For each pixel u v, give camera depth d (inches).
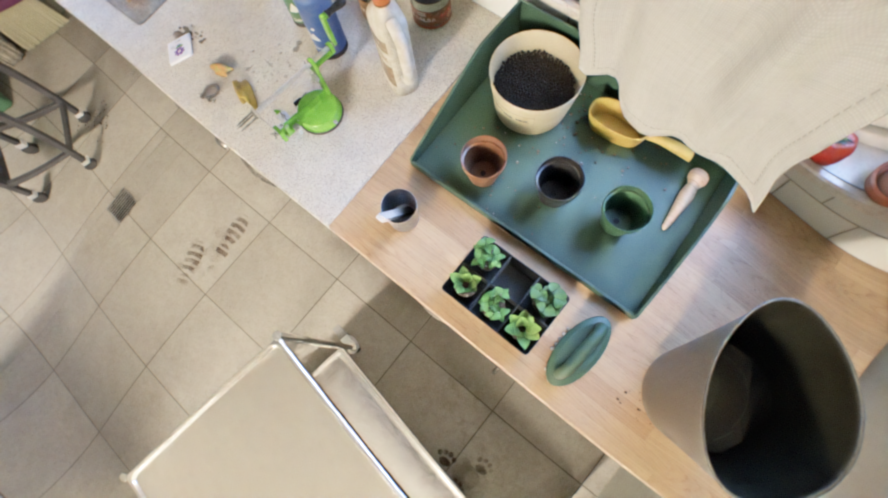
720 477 22.59
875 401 30.00
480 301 31.96
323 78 37.14
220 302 74.78
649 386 30.46
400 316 71.39
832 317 31.89
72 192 83.57
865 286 32.21
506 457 65.09
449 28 41.13
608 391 32.52
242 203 78.76
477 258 32.21
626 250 34.61
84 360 74.75
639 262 34.30
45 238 81.79
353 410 59.43
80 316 76.86
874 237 30.38
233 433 40.50
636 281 33.99
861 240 31.18
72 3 47.65
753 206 10.00
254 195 78.89
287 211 77.57
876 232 29.97
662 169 35.87
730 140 9.52
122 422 71.43
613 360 32.99
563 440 64.90
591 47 10.24
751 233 34.15
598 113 37.36
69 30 94.75
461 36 40.80
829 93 6.83
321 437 39.73
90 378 73.85
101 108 87.89
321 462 39.22
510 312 34.35
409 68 34.42
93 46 92.90
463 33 40.85
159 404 71.63
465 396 67.62
